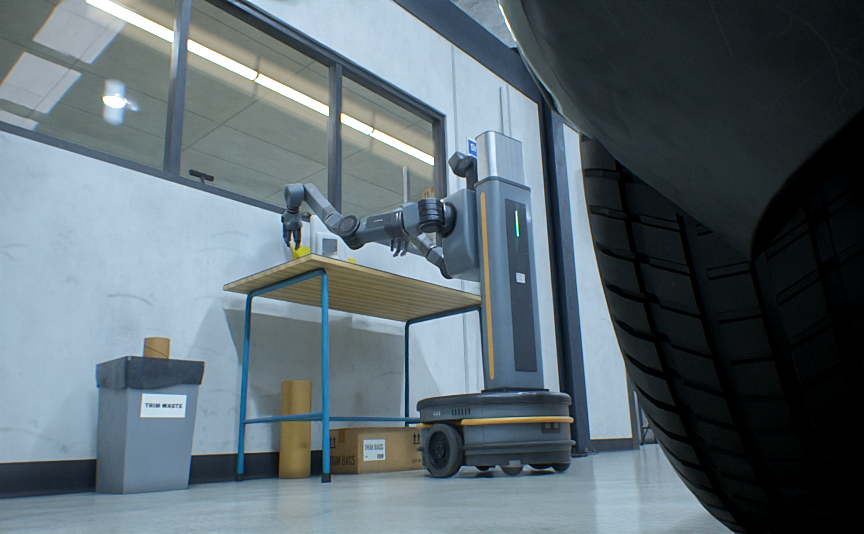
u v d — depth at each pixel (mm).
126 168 2478
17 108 5032
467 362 3940
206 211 2717
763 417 459
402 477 2314
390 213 2488
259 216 2925
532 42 344
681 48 238
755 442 484
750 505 526
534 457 2080
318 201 2732
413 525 900
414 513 1060
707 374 468
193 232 2652
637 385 528
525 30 333
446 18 4449
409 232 2448
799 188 334
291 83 4838
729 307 443
